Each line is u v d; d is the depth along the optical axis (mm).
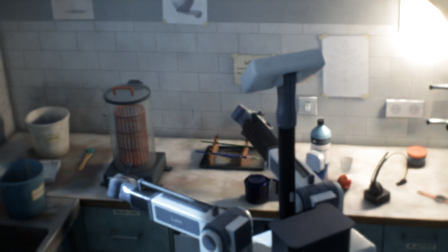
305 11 3187
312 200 2302
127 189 2460
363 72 3258
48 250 2782
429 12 3084
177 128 3563
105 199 3073
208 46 3345
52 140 3391
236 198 3035
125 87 2999
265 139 2651
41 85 3601
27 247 2949
